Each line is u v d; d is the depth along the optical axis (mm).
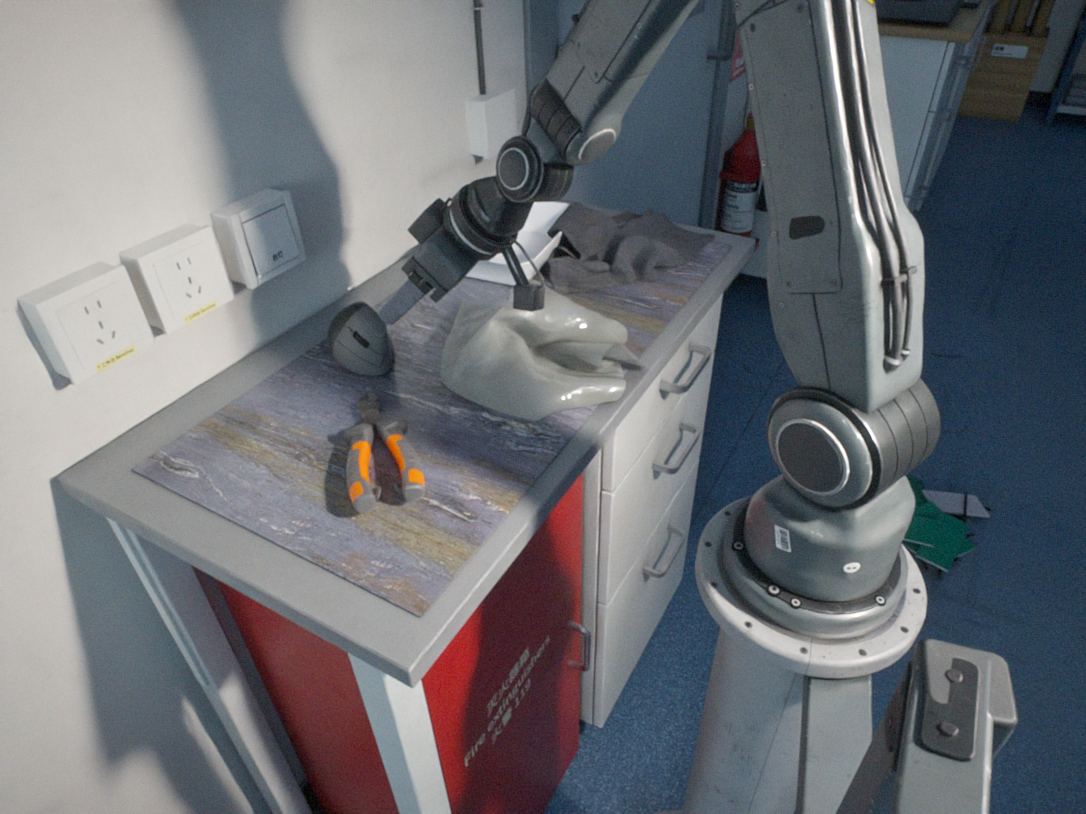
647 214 1143
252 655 955
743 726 659
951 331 2570
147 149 712
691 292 980
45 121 628
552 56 1275
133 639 872
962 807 247
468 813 954
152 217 737
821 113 401
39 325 656
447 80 1069
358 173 968
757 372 2390
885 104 416
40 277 661
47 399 699
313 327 928
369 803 1064
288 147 857
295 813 1158
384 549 632
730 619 554
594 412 782
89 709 846
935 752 263
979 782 252
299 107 854
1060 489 1947
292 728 1050
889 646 532
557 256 1060
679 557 1515
